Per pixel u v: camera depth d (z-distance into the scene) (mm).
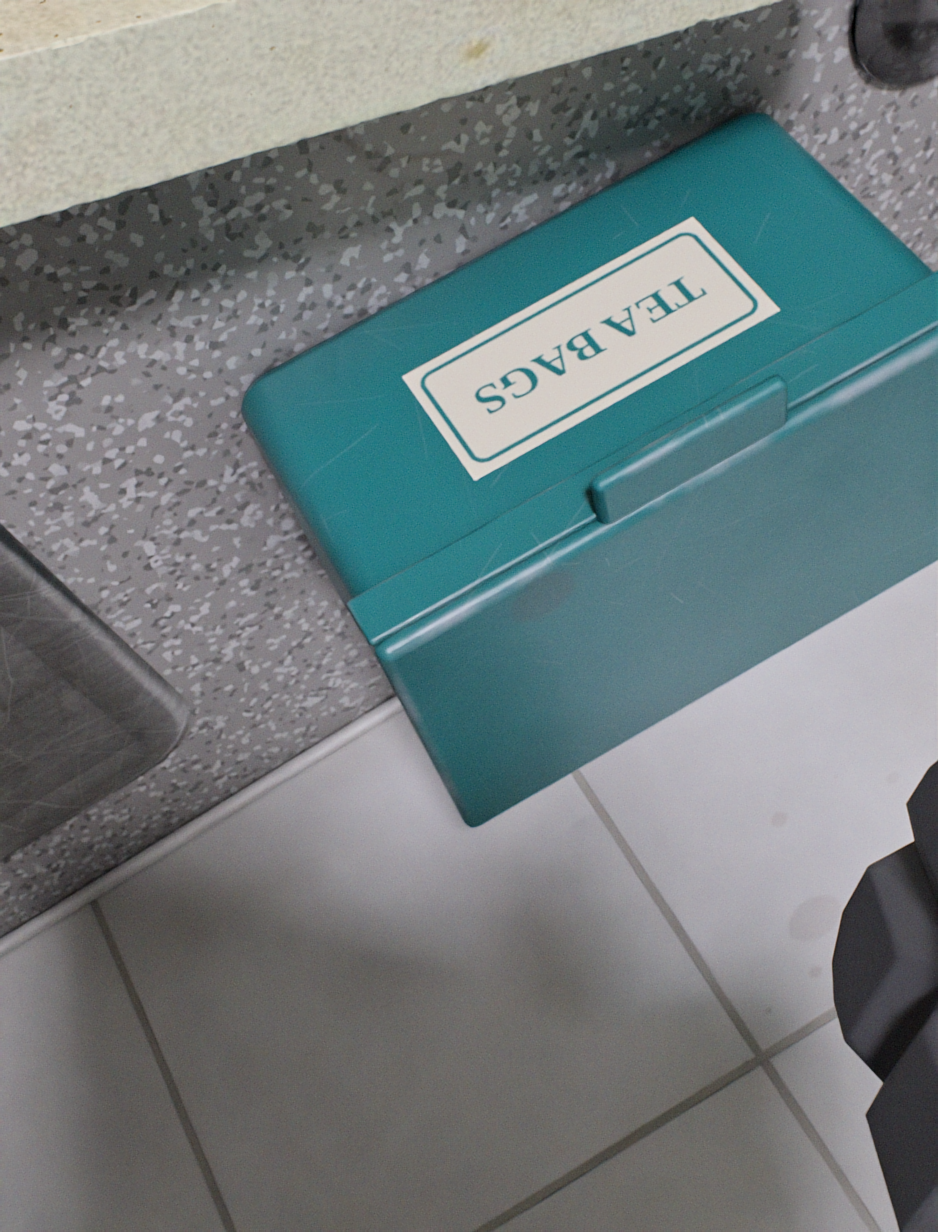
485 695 325
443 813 462
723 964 419
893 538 363
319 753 477
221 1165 430
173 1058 448
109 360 317
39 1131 449
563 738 360
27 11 218
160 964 463
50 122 222
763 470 309
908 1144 69
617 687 353
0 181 225
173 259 305
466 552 301
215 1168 430
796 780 438
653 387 315
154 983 461
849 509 340
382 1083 429
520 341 328
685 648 355
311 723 469
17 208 230
